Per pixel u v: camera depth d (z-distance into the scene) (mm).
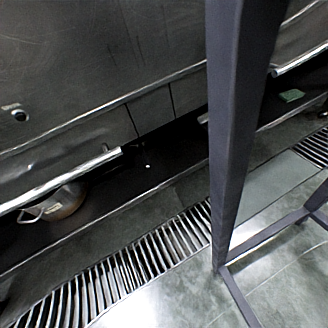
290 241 677
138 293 669
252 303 590
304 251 651
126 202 737
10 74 309
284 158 916
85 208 760
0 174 411
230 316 581
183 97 511
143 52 380
